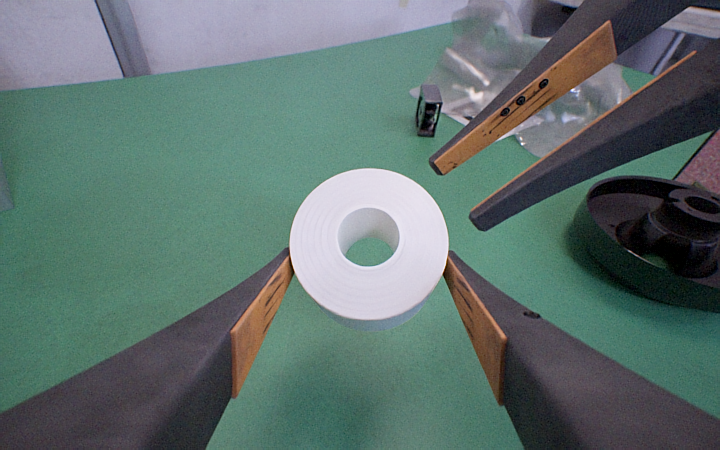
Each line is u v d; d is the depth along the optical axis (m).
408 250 0.157
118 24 0.562
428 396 0.251
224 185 0.382
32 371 0.247
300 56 0.627
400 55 0.669
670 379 0.279
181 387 0.078
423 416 0.242
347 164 0.427
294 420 0.234
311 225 0.163
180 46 0.664
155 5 0.616
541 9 1.176
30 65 0.541
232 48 0.716
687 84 0.128
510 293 0.316
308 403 0.241
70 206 0.344
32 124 0.422
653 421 0.072
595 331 0.299
